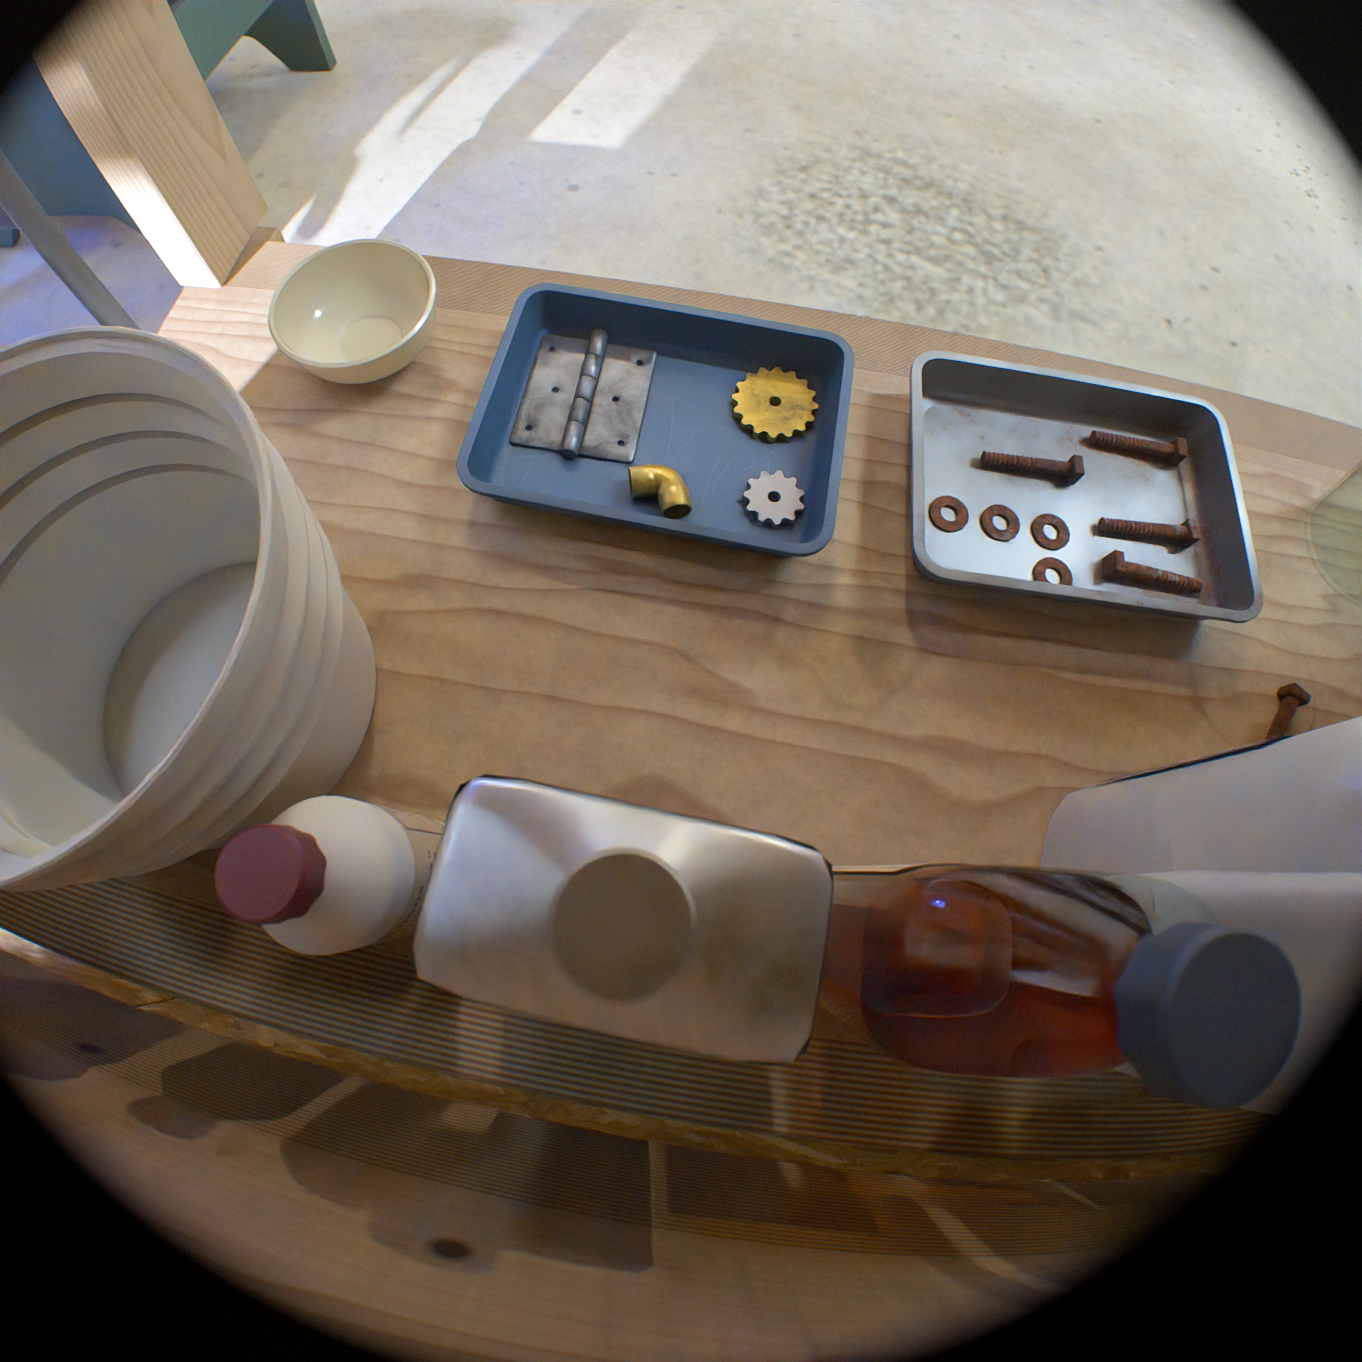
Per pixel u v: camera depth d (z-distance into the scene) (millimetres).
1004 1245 229
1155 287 722
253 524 376
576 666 398
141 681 385
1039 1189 291
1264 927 180
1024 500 439
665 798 372
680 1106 318
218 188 470
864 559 426
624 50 854
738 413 453
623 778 375
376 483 439
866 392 472
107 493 334
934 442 454
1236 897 186
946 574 385
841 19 898
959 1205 270
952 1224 250
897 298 700
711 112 807
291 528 263
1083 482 445
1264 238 768
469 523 430
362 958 339
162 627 397
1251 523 442
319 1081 298
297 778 311
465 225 728
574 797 209
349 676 335
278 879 201
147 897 345
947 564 421
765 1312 176
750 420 450
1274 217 786
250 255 513
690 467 443
